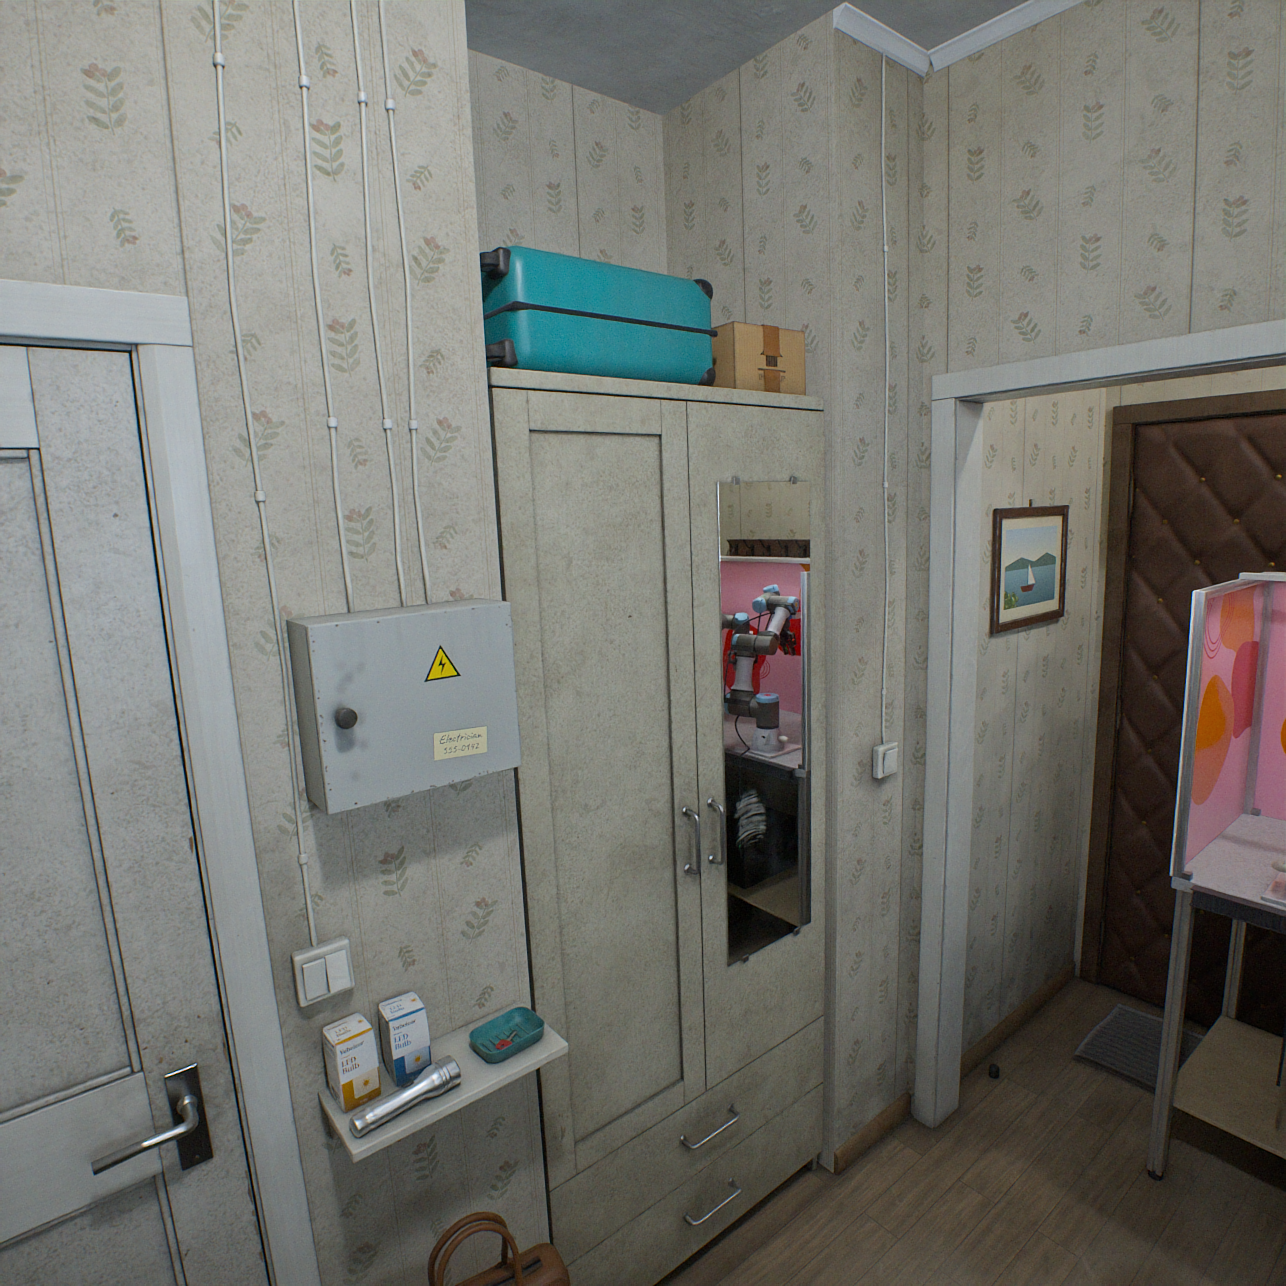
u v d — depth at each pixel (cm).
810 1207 200.9
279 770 110.7
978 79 176.4
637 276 147.7
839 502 182.2
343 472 112.0
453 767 116.1
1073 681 266.7
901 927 219.0
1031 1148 215.6
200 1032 107.4
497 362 135.3
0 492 89.0
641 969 162.4
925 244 192.5
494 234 183.1
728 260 197.9
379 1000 123.6
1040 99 166.7
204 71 95.6
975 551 203.7
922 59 182.3
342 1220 123.2
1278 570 229.2
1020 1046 257.6
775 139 181.3
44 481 90.6
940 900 213.1
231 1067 111.5
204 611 101.5
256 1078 111.5
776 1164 198.1
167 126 93.9
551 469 136.8
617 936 157.3
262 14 98.8
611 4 160.6
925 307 195.0
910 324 192.7
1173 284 152.7
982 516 217.4
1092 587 268.8
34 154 86.2
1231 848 202.8
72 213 89.1
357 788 107.3
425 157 114.3
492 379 127.2
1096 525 265.8
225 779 105.1
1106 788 276.3
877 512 191.8
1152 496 252.5
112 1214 103.4
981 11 166.0
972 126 179.1
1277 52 134.1
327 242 107.2
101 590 95.2
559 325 137.5
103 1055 101.2
